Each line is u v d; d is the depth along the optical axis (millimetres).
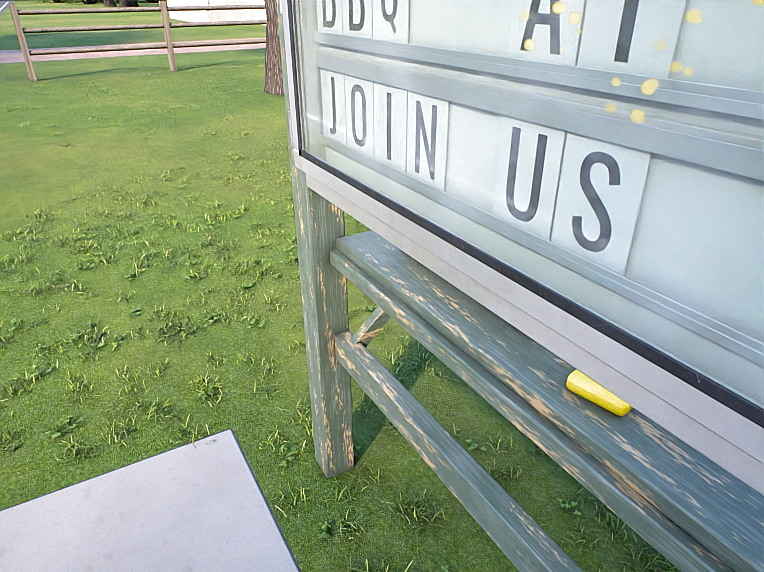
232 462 1859
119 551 1567
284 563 1531
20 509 1697
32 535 1616
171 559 1544
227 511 1684
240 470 1827
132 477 1805
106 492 1752
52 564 1533
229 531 1622
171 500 1722
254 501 1717
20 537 1610
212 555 1554
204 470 1829
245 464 1850
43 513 1683
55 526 1642
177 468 1837
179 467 1841
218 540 1596
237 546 1578
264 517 1664
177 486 1771
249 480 1790
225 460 1867
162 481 1789
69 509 1695
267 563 1531
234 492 1748
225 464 1851
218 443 1937
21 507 1703
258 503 1710
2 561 1543
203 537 1605
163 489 1760
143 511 1687
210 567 1522
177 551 1566
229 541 1593
